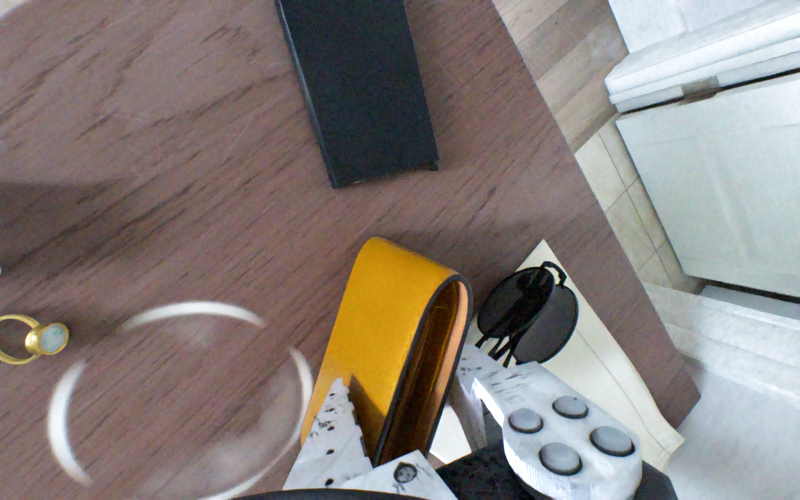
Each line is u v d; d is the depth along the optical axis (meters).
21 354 0.132
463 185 0.189
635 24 1.096
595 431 0.056
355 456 0.074
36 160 0.125
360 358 0.119
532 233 0.211
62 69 0.124
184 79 0.137
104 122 0.131
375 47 0.152
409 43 0.157
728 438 0.284
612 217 1.263
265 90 0.148
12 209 0.125
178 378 0.153
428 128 0.167
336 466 0.072
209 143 0.144
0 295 0.128
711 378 0.323
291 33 0.140
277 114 0.151
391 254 0.131
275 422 0.172
